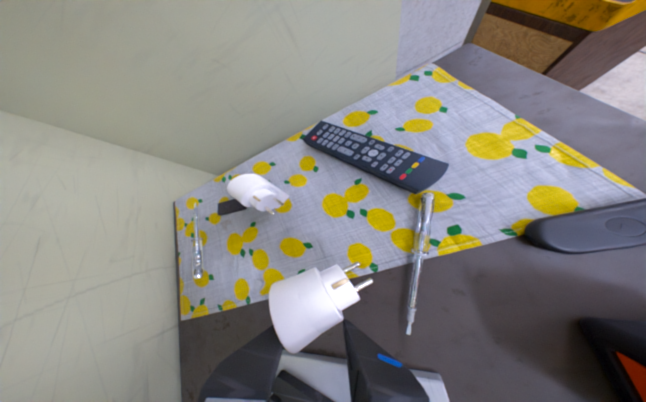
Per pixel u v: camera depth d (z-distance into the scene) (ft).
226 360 0.223
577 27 1.328
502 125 0.543
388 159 0.573
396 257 0.547
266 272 0.712
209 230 0.919
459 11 0.981
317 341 0.565
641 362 0.278
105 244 0.810
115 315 0.714
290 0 0.728
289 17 0.779
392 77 1.281
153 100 0.933
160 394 0.693
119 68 0.767
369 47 1.018
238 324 0.694
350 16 0.846
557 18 1.379
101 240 0.806
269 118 1.293
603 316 0.368
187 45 0.764
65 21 0.606
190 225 0.996
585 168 0.443
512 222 0.466
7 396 0.477
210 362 0.691
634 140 0.427
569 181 0.447
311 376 0.513
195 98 0.990
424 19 0.964
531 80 0.552
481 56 0.639
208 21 0.713
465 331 0.440
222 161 1.604
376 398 0.196
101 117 0.934
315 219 0.697
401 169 0.546
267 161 0.900
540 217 0.448
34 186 0.732
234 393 0.185
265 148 1.616
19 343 0.529
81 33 0.642
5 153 0.718
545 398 0.365
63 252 0.696
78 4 0.582
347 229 0.635
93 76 0.766
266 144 1.566
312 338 0.295
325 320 0.296
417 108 0.671
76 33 0.638
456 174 0.552
